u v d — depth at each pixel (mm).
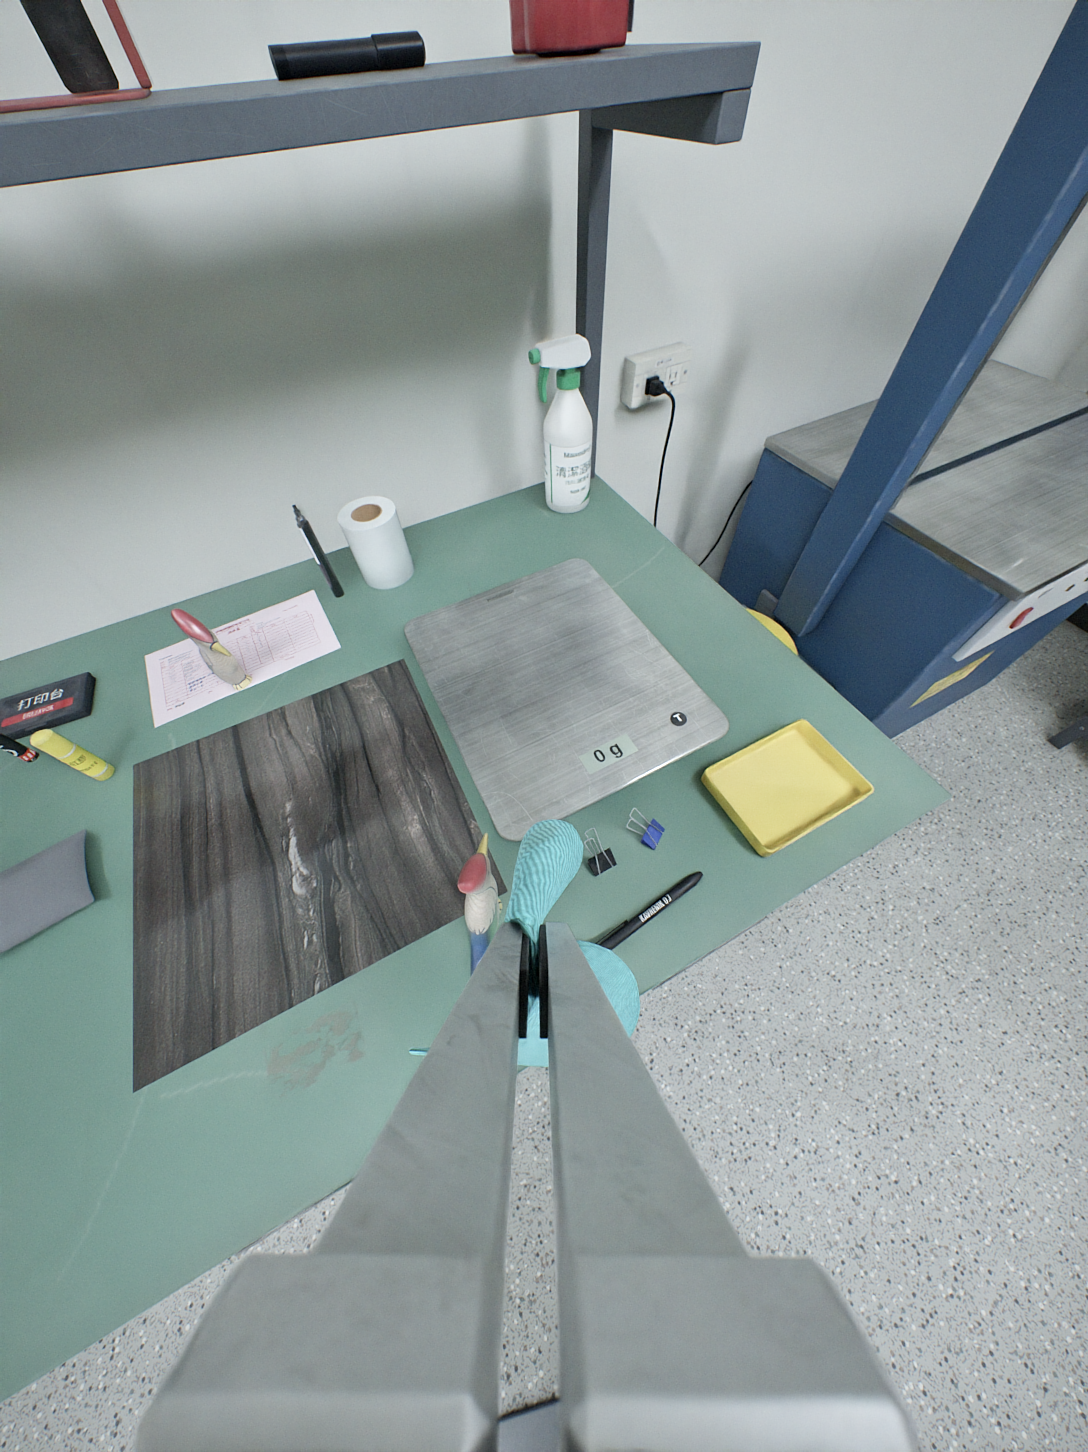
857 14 622
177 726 579
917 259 942
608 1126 60
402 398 704
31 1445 797
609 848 456
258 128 290
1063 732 1401
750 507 1108
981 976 1111
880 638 944
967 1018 1067
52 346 514
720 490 1169
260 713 584
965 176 860
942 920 1182
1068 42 464
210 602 706
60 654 659
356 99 299
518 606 627
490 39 499
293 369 622
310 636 655
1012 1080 1003
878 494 792
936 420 698
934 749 1449
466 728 522
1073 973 1106
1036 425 971
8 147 257
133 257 495
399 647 636
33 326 498
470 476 843
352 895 454
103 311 512
